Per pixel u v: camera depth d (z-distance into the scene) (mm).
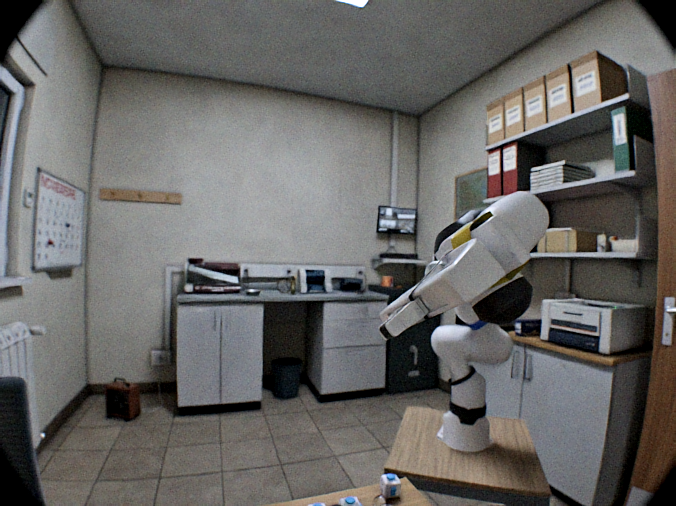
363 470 1874
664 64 1416
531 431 1723
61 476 1530
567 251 1730
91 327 2639
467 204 2922
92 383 2635
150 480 1643
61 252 2141
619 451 1390
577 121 1723
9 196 1588
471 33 2227
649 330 1549
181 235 2886
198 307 2429
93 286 2646
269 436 2222
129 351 2742
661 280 1285
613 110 1470
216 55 2592
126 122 2718
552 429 1603
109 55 2492
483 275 330
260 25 2230
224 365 2492
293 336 3227
